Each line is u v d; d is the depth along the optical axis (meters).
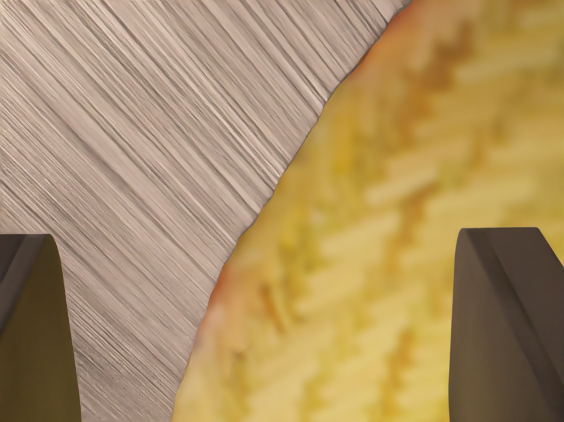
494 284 0.082
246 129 0.173
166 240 0.184
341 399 0.188
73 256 0.185
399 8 0.163
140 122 0.172
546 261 0.087
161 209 0.180
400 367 0.181
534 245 0.090
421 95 0.164
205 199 0.180
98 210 0.180
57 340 0.089
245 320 0.189
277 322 0.187
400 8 0.163
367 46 0.166
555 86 0.159
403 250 0.174
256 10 0.162
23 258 0.082
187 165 0.176
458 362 0.098
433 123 0.165
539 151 0.162
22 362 0.077
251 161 0.176
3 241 0.085
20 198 0.178
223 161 0.176
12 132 0.172
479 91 0.162
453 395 0.102
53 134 0.172
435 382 0.181
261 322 0.188
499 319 0.080
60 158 0.175
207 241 0.184
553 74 0.159
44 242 0.086
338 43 0.165
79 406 0.098
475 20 0.159
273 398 0.193
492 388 0.083
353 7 0.162
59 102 0.169
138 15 0.162
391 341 0.180
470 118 0.163
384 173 0.170
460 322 0.097
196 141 0.174
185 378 0.198
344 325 0.182
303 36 0.165
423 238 0.172
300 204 0.177
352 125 0.169
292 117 0.172
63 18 0.162
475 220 0.168
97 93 0.169
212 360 0.195
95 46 0.164
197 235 0.184
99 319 0.192
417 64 0.163
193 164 0.176
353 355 0.184
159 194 0.179
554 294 0.081
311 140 0.172
